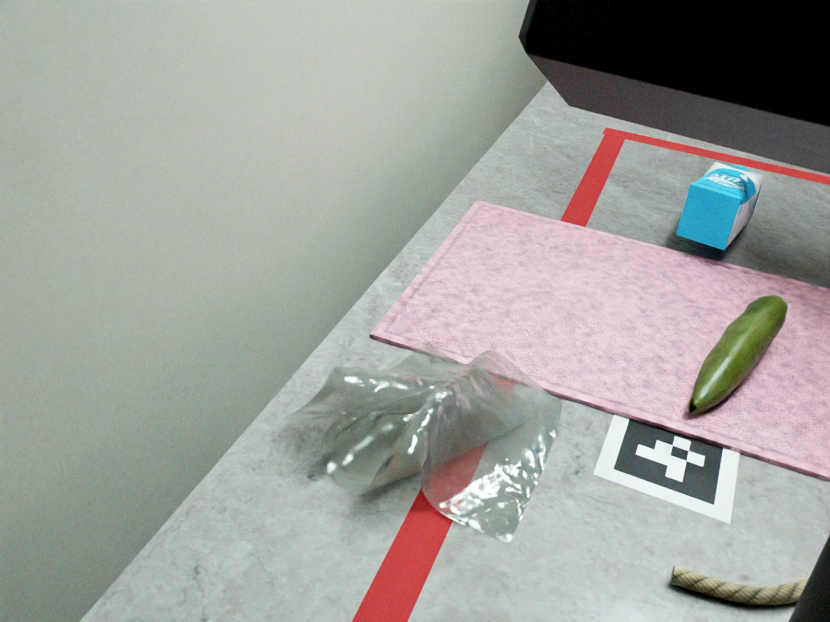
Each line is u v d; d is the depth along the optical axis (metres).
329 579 0.494
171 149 0.541
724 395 0.650
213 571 0.491
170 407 0.620
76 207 0.468
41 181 0.437
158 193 0.539
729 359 0.660
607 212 0.956
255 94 0.628
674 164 1.098
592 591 0.503
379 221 0.977
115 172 0.493
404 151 1.002
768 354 0.730
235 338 0.695
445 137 1.161
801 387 0.693
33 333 0.459
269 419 0.608
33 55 0.411
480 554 0.519
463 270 0.807
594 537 0.539
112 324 0.526
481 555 0.519
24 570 0.502
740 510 0.571
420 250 0.841
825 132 0.084
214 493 0.543
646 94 0.094
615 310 0.769
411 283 0.778
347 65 0.778
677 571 0.507
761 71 0.083
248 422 0.761
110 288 0.515
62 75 0.433
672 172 1.074
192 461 0.675
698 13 0.085
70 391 0.502
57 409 0.495
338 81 0.768
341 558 0.507
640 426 0.637
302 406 0.623
